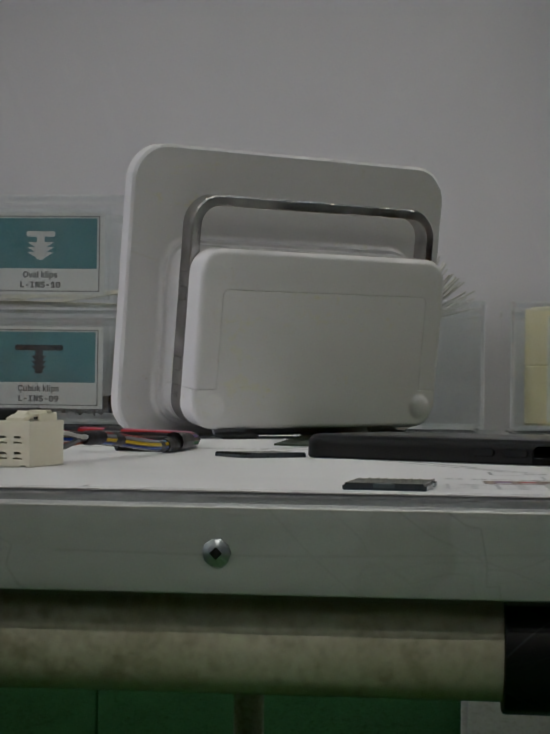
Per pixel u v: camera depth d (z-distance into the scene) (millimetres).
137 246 964
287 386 979
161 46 1453
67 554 379
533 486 475
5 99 1465
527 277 1421
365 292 1000
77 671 391
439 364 1426
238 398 962
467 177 1427
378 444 661
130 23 1456
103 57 1458
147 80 1454
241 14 1448
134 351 973
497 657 381
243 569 376
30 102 1463
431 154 1430
